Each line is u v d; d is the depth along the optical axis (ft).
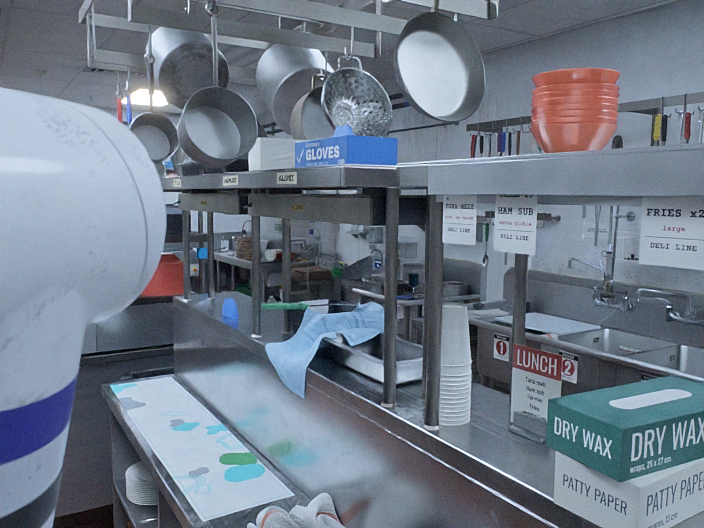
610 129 2.815
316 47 7.083
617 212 11.783
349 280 18.937
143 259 1.008
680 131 10.047
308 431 4.983
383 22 6.296
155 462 5.668
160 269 9.959
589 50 12.657
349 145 4.063
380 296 15.099
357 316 5.611
